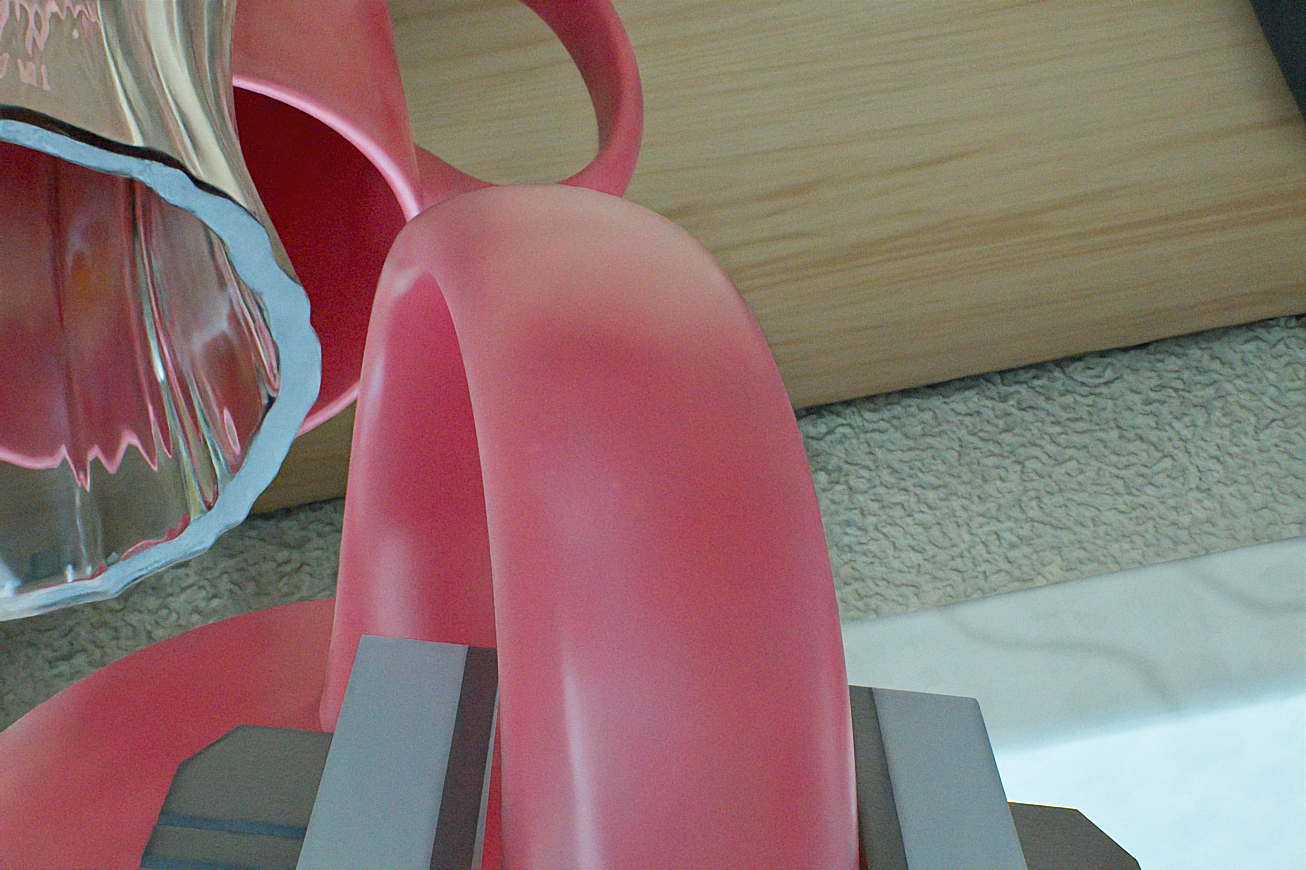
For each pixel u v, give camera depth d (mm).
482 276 128
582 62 443
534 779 107
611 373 118
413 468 167
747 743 108
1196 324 581
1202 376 584
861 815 116
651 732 107
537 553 111
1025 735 413
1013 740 413
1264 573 428
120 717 177
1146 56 519
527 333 121
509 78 495
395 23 481
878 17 500
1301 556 429
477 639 167
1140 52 518
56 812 170
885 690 130
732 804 107
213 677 178
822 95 512
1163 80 525
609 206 137
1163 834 439
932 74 513
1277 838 446
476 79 494
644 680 108
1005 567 556
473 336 123
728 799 107
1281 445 570
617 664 108
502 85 496
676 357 120
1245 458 569
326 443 560
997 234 549
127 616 566
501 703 110
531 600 110
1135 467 570
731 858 106
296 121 445
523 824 107
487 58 491
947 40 507
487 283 127
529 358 120
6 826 173
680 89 504
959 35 507
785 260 544
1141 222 554
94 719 179
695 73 502
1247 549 431
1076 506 565
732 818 107
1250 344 588
